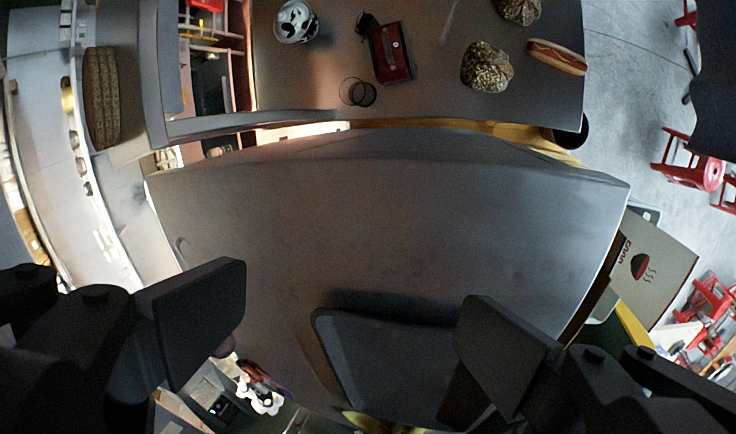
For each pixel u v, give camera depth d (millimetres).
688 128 514
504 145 290
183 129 187
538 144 940
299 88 515
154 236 1407
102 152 876
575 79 296
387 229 167
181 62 965
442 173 135
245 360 489
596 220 107
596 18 600
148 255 1350
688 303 838
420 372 238
